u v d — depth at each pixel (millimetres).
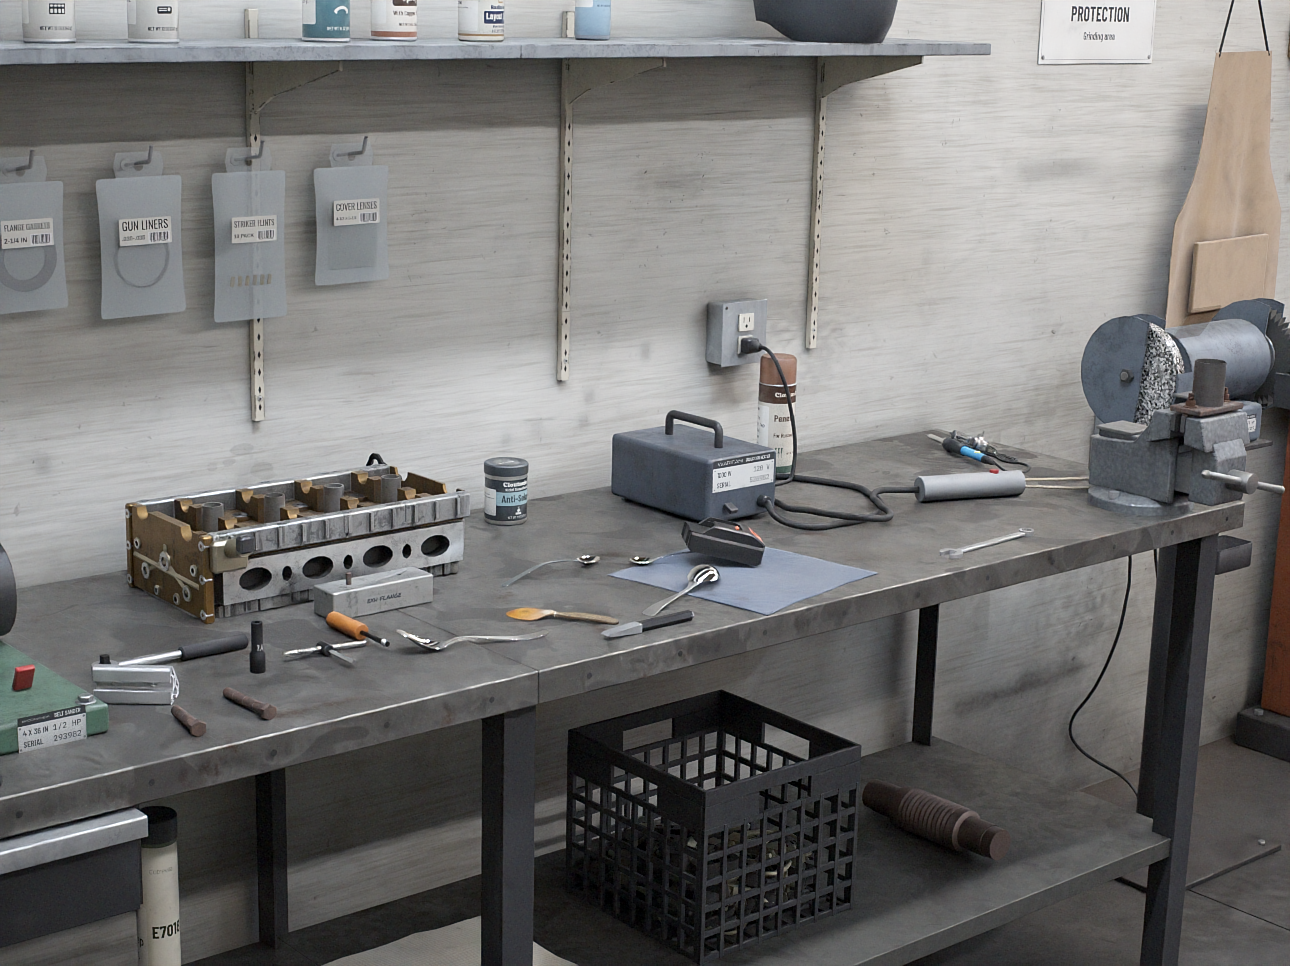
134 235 2863
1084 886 3555
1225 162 4421
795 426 3609
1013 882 3504
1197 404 3390
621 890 3314
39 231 2774
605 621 2805
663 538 3238
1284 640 4866
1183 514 3465
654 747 3484
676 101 3505
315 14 2845
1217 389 3375
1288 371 4160
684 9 3477
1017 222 4128
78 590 2895
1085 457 4418
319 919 3360
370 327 3202
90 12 2813
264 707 2417
